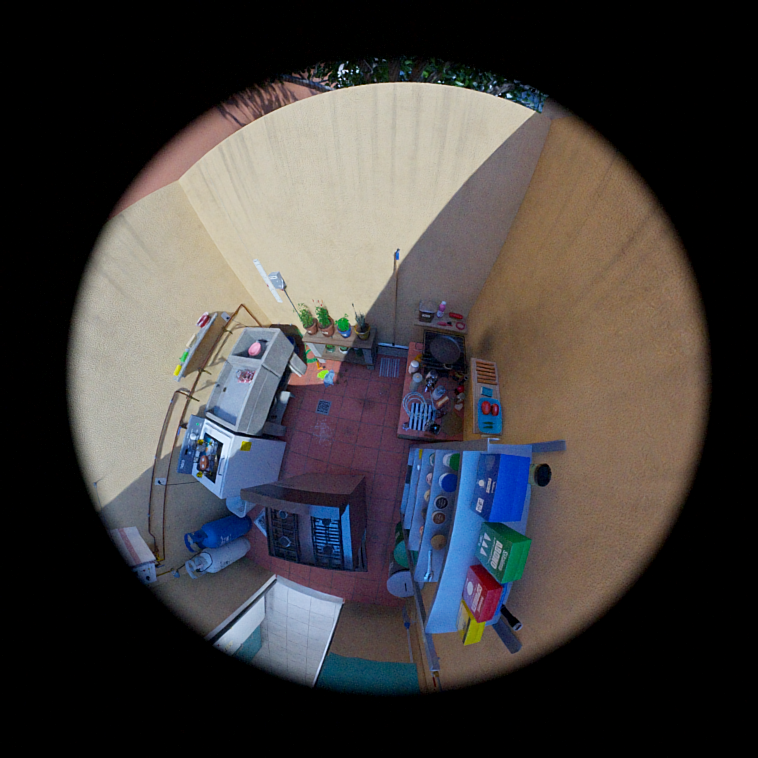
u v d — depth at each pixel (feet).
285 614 2.302
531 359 1.949
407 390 4.489
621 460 0.496
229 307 4.238
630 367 0.550
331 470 5.793
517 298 2.301
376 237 3.098
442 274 3.741
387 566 4.089
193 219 1.698
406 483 5.298
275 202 2.161
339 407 6.904
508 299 2.590
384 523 4.940
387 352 7.821
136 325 1.287
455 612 0.727
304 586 3.334
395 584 2.754
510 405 2.328
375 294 4.763
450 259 3.304
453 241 2.874
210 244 2.627
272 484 3.212
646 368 0.404
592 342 0.954
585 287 0.959
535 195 1.253
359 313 5.148
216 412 4.046
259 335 5.379
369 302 5.106
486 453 1.496
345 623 2.021
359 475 5.636
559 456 1.174
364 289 4.631
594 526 0.472
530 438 1.715
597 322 0.876
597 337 0.891
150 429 1.768
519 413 2.064
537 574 0.670
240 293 4.541
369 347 5.870
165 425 2.259
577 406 1.094
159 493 1.558
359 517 3.800
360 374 7.566
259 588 2.318
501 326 2.854
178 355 2.675
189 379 3.130
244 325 4.959
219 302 3.765
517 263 2.190
